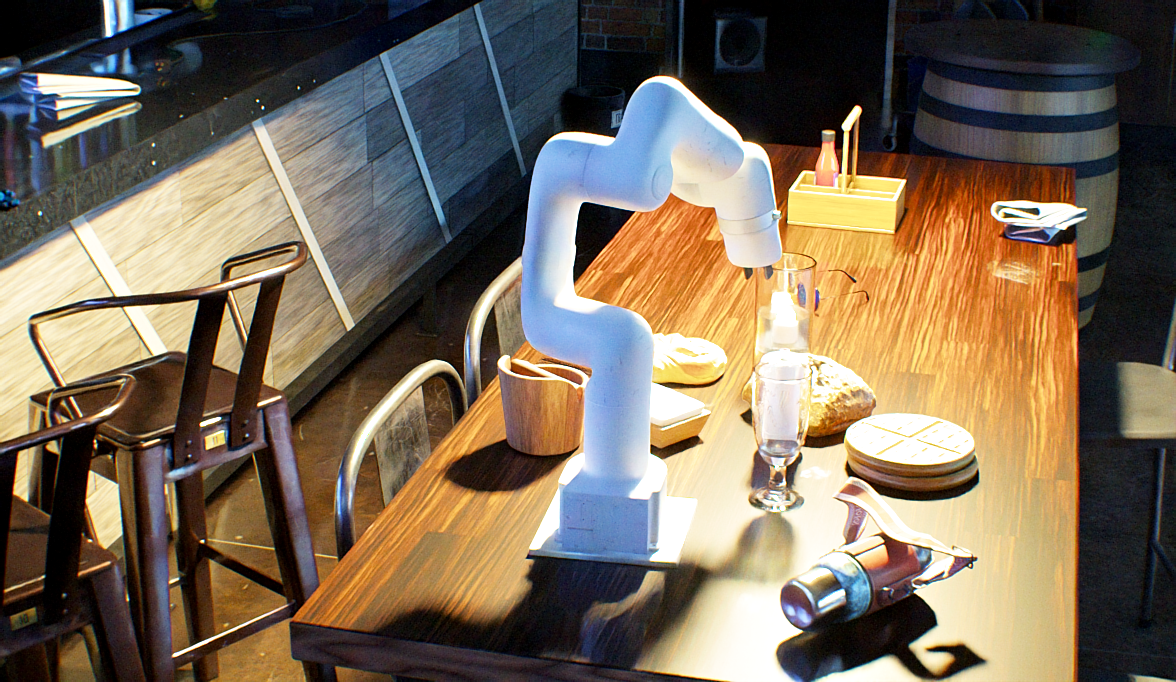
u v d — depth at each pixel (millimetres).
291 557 3204
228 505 4404
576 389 2468
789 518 2293
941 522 2284
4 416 3519
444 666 1991
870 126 8302
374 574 2136
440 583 2117
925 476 2376
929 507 2326
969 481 2403
